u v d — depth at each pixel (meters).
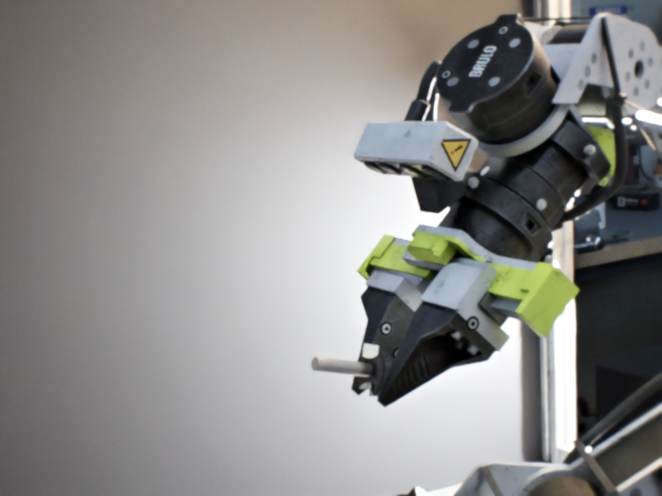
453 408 1.375
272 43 1.192
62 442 1.143
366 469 1.326
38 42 1.075
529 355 1.421
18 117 1.076
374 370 0.670
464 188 0.677
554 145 0.686
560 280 0.612
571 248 1.389
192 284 1.187
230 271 1.206
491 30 0.672
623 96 0.679
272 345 1.243
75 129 1.104
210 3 1.153
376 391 0.666
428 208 0.681
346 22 1.230
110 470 1.172
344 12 1.227
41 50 1.078
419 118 0.681
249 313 1.224
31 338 1.113
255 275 1.221
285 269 1.237
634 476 0.639
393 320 0.696
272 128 1.206
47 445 1.136
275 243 1.227
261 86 1.193
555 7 1.325
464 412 1.384
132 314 1.160
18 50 1.068
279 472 1.270
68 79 1.094
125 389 1.167
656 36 3.553
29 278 1.103
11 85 1.069
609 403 2.174
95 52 1.103
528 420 1.435
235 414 1.233
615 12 3.458
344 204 1.261
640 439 0.674
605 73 0.688
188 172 1.167
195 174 1.171
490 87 0.642
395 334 0.697
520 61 0.642
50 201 1.102
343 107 1.243
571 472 0.689
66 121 1.099
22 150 1.083
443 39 1.293
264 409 1.249
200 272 1.189
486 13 1.317
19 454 1.123
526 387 1.426
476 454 1.402
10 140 1.076
